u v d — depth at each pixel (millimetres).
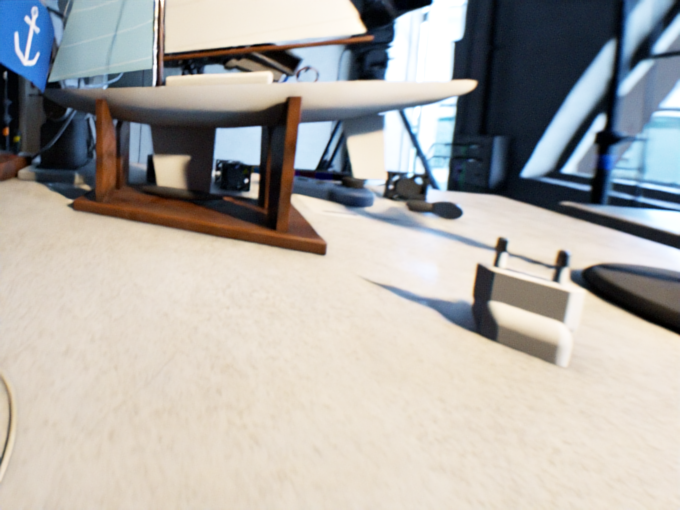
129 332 136
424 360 119
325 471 81
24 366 116
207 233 247
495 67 1330
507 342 124
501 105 1296
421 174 339
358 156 237
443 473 79
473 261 202
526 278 124
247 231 233
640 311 139
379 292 167
